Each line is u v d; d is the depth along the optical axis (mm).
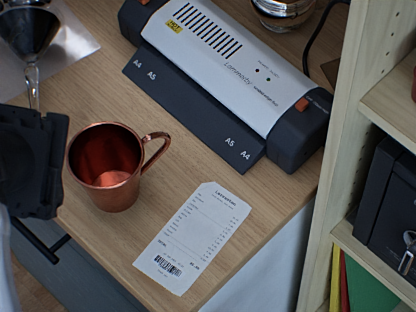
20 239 1684
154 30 1230
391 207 1083
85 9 1317
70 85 1253
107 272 1255
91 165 1158
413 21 901
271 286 1389
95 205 1164
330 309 1499
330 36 1315
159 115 1237
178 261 1136
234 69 1192
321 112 1163
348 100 902
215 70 1194
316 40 1310
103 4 1322
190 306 1109
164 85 1242
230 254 1144
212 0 1336
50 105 1236
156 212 1167
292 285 1507
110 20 1309
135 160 1148
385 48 886
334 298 1448
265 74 1190
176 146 1215
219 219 1166
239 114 1182
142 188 1183
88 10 1316
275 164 1210
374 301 1463
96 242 1143
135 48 1288
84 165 1142
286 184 1196
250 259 1190
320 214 1152
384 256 1199
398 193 1045
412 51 964
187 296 1115
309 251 1272
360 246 1224
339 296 1455
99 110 1236
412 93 920
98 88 1253
